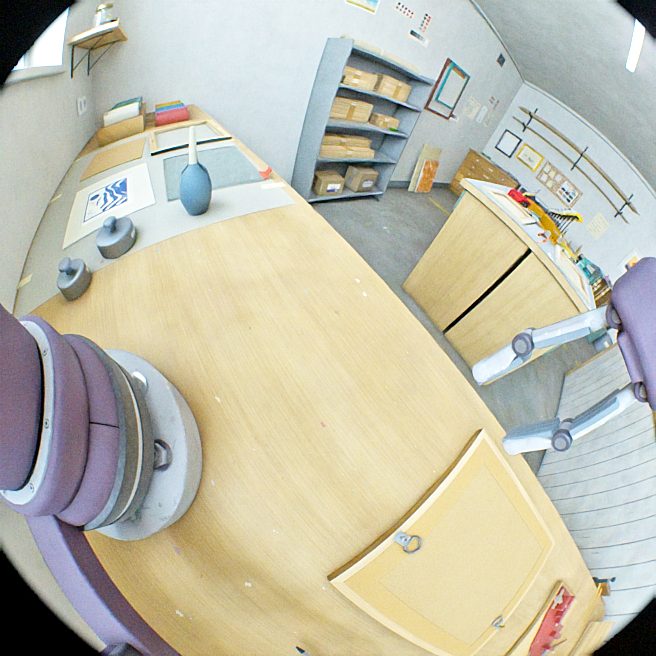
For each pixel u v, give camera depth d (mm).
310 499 177
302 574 130
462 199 1099
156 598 58
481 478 214
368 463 211
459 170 3261
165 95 658
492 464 226
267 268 307
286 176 1775
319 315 291
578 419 71
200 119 633
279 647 63
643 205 1299
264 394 221
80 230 228
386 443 227
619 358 1140
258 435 197
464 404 280
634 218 1539
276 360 244
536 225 1139
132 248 254
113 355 144
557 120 1867
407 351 300
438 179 3271
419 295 1629
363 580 128
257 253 316
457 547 160
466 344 1466
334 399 239
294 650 63
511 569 139
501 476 219
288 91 1115
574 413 1302
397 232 2144
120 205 286
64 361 56
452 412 269
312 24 699
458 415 268
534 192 1433
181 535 117
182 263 270
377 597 117
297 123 1391
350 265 356
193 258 280
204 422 186
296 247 344
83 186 283
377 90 1357
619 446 626
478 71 1525
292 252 336
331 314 297
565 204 2516
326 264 342
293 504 170
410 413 254
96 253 226
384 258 1854
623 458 535
